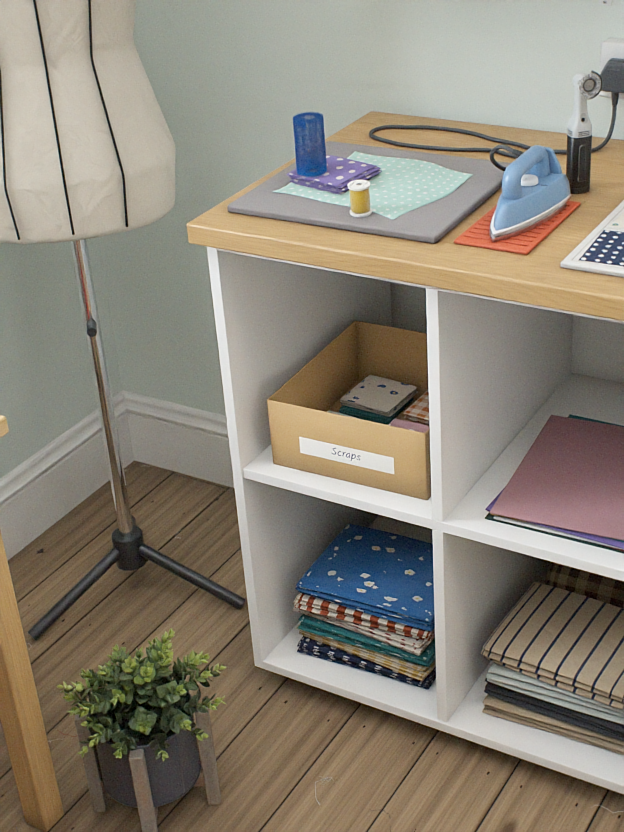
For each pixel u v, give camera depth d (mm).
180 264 2757
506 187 1784
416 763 2207
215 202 2632
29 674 2001
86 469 2941
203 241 1922
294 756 2239
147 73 2568
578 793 2129
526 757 2125
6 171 2099
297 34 2358
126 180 2135
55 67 2049
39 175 2100
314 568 2319
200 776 2124
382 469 2051
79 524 2875
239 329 2056
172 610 2599
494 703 2179
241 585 2653
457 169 2010
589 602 2222
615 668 2078
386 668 2278
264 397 2164
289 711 2334
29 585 2698
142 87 2130
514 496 1998
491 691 2185
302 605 2301
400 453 2019
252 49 2421
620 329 2267
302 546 2388
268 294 2107
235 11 2401
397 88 2307
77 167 2104
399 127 2223
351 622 2269
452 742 2244
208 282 2741
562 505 1970
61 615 2554
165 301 2828
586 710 2084
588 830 2063
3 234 2161
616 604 2325
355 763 2217
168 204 2220
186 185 2650
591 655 2106
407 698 2244
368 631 2258
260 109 2474
